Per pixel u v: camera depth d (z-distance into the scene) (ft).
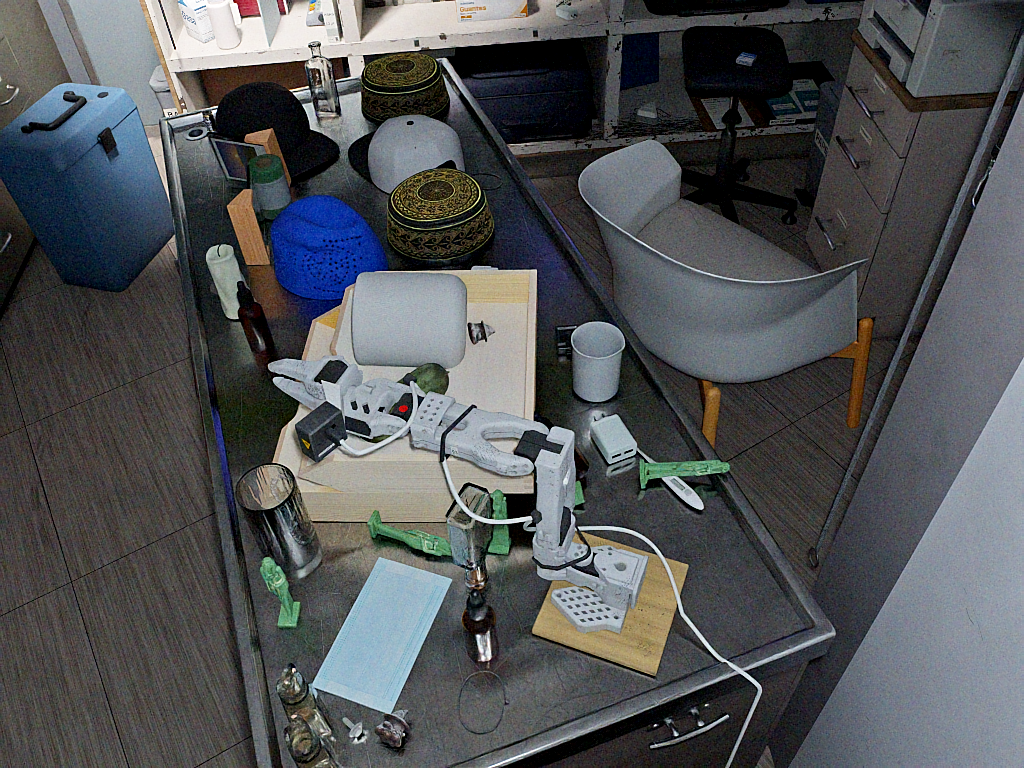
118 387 8.231
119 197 8.820
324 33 8.973
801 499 7.040
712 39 8.550
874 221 7.285
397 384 2.928
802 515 6.934
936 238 7.391
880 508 3.716
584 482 3.671
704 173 10.277
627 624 3.173
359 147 5.516
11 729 5.966
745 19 8.977
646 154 6.855
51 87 10.073
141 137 8.964
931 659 3.366
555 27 8.870
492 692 3.054
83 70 10.677
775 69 8.091
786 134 10.051
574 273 4.618
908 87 6.450
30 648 6.391
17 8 9.391
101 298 9.152
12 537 7.087
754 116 10.114
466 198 4.649
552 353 4.209
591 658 3.126
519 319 4.031
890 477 3.594
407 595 3.323
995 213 2.686
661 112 10.269
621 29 8.947
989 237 2.732
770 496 7.074
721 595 3.281
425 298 3.562
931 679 3.378
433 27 8.955
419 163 5.010
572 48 9.865
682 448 3.778
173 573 6.797
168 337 8.686
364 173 5.331
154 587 6.716
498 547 3.436
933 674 3.358
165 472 7.498
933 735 3.395
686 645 3.147
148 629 6.469
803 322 6.195
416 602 3.300
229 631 6.435
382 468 3.298
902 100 6.523
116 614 6.565
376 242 4.554
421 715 3.008
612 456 3.713
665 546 3.440
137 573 6.809
